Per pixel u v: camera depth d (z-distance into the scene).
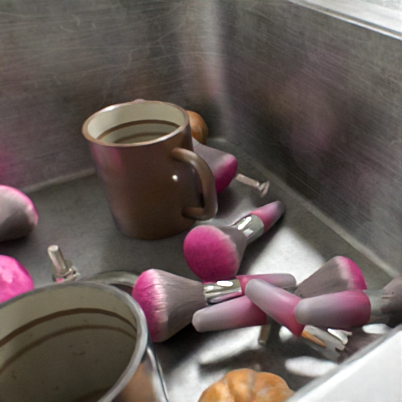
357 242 0.385
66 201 0.430
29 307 0.215
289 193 0.445
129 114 0.388
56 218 0.409
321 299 0.246
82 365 0.251
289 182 0.449
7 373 0.219
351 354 0.254
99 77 0.436
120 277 0.350
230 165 0.417
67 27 0.401
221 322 0.282
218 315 0.282
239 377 0.239
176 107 0.379
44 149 0.436
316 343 0.262
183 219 0.388
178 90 0.489
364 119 0.334
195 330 0.313
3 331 0.210
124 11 0.423
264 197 0.440
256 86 0.443
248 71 0.446
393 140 0.317
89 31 0.413
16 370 0.223
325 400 0.087
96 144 0.330
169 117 0.390
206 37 0.466
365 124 0.335
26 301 0.213
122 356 0.249
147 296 0.277
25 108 0.411
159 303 0.276
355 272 0.292
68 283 0.218
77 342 0.240
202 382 0.281
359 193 0.366
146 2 0.430
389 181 0.333
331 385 0.090
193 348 0.301
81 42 0.413
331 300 0.248
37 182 0.445
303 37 0.361
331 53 0.340
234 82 0.475
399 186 0.326
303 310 0.238
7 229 0.360
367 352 0.097
